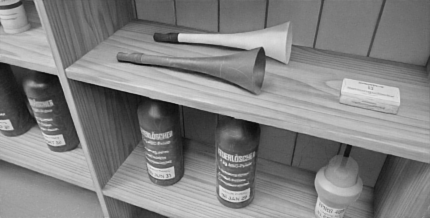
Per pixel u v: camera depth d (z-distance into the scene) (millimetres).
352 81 703
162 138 931
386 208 844
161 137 928
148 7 973
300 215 970
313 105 678
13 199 1389
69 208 1353
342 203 855
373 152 978
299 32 854
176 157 998
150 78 759
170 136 938
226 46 868
